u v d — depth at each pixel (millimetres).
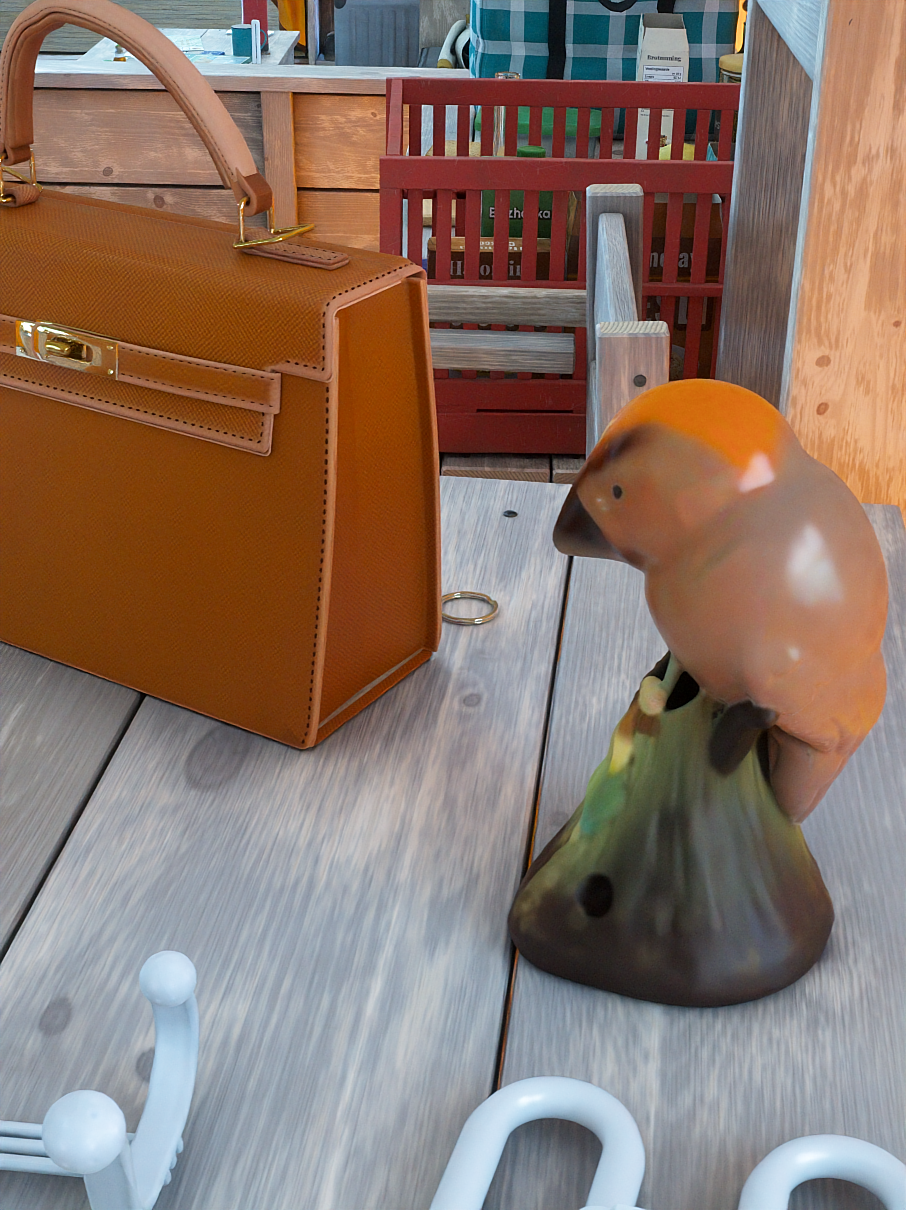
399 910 625
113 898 627
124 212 738
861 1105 541
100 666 762
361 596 733
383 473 720
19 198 740
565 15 2639
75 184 3535
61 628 768
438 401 1564
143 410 702
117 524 730
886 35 953
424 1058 557
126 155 3483
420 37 6080
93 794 687
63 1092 539
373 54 6288
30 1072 547
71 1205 499
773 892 583
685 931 574
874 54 958
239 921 617
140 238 704
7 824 666
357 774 703
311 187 3535
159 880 637
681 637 544
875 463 1069
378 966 597
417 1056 558
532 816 691
